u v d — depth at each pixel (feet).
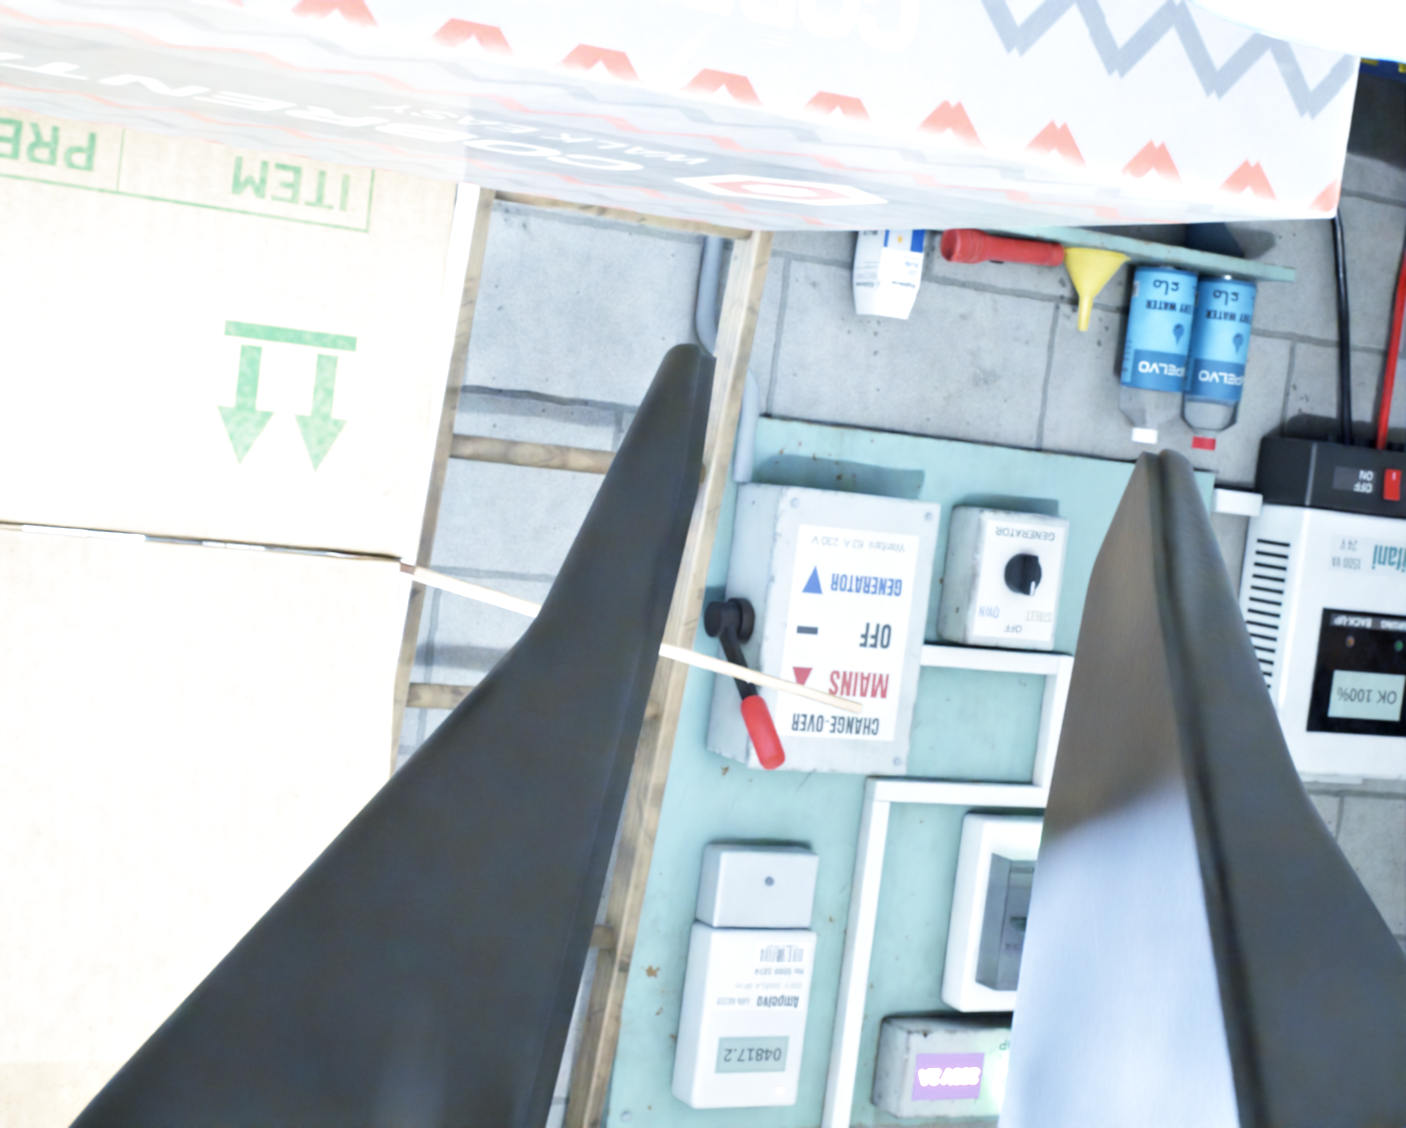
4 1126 2.288
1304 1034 0.400
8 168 2.300
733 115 1.600
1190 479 0.503
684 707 9.821
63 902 2.328
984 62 1.629
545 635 0.433
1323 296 11.242
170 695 2.391
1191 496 0.498
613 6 1.503
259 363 2.436
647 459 0.473
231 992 0.365
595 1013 9.596
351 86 1.697
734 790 9.973
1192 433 10.970
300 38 1.485
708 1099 9.836
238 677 2.426
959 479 10.326
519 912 0.387
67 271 2.336
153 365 2.385
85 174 2.334
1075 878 0.498
